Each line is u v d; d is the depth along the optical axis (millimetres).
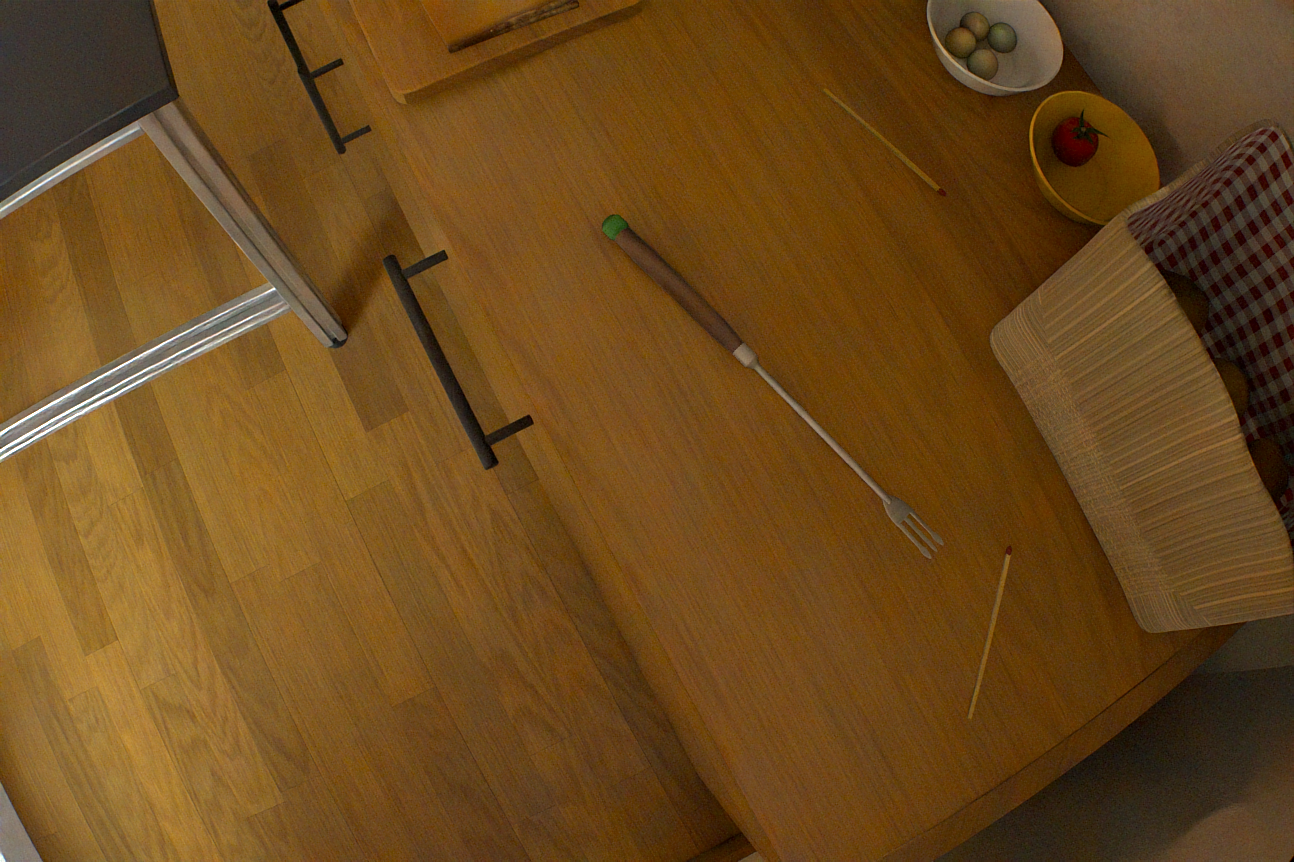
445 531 1362
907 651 530
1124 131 575
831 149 600
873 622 534
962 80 590
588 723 1303
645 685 1315
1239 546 410
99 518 1357
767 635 532
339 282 1445
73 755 1270
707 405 561
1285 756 509
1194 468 425
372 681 1312
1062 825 712
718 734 519
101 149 768
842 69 615
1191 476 430
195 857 1242
